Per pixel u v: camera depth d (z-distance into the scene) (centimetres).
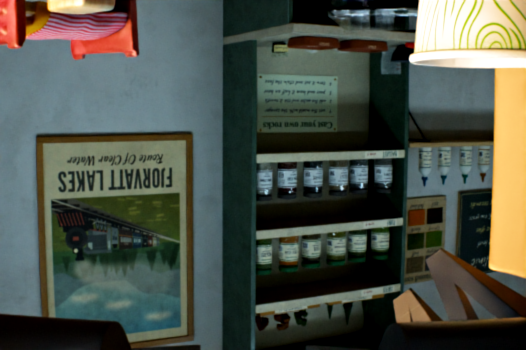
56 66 227.2
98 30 50.6
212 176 255.4
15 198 224.1
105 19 50.7
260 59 258.3
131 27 52.3
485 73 313.7
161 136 243.9
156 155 244.6
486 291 31.7
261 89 259.1
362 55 278.7
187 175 249.3
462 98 308.0
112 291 240.7
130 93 239.4
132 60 238.8
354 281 275.4
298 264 272.0
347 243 281.8
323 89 271.2
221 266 259.6
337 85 274.0
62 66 228.1
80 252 234.6
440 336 8.7
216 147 255.4
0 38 43.9
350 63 276.4
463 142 288.0
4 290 224.3
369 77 281.2
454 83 305.2
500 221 45.0
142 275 245.3
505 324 9.0
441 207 304.7
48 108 227.0
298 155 241.3
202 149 252.9
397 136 266.2
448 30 30.8
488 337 8.7
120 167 239.0
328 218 270.3
